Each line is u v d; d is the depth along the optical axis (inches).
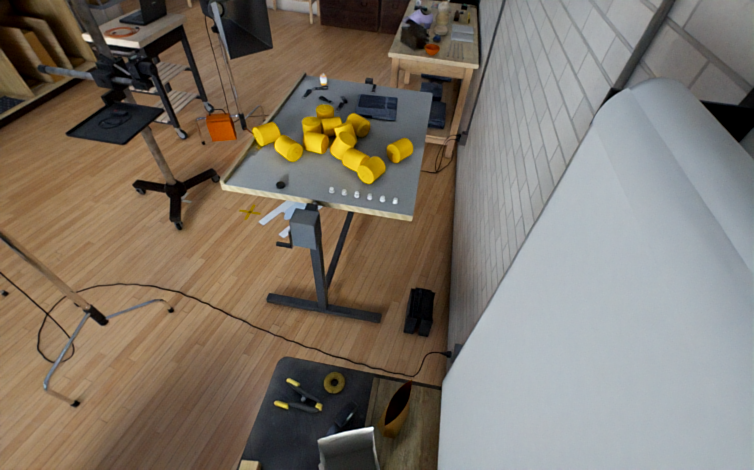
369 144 73.26
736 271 8.27
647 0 24.91
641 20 25.23
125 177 113.69
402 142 67.89
